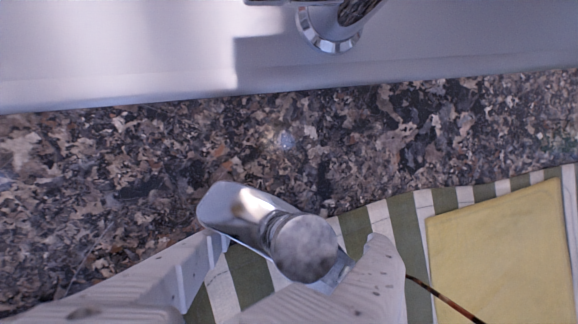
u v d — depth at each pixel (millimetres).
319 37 173
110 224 154
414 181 210
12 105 138
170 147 162
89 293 58
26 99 139
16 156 142
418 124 209
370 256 75
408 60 201
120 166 155
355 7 136
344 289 60
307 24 171
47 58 142
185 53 160
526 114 239
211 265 94
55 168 146
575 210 256
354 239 193
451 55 212
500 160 233
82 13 145
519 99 237
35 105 140
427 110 211
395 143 204
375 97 198
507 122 234
